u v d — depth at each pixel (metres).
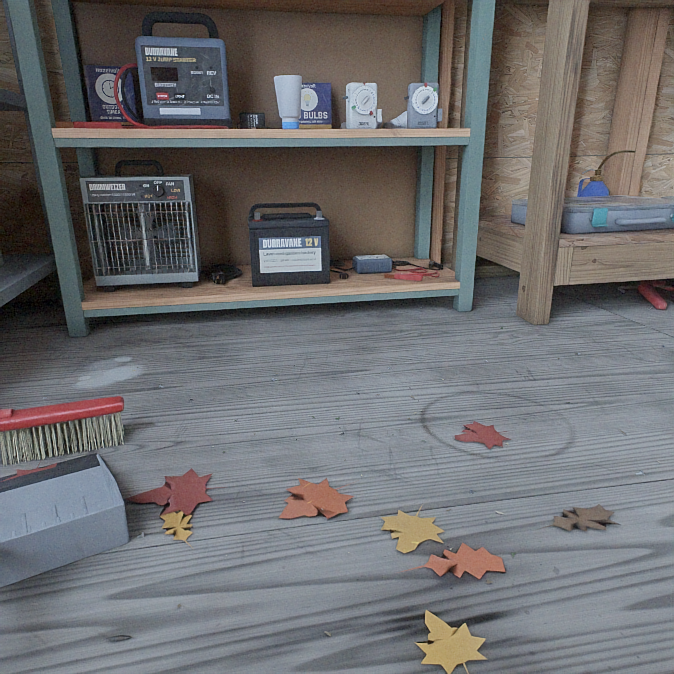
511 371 1.021
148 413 0.871
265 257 1.325
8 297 1.103
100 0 1.334
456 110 1.694
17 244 1.578
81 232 1.600
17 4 1.035
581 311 1.398
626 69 1.720
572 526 0.595
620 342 1.170
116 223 1.414
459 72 1.661
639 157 1.762
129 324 1.332
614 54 1.734
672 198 1.557
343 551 0.564
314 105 1.432
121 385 0.978
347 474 0.698
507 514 0.619
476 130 1.268
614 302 1.477
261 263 1.328
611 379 0.982
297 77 1.195
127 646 0.460
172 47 1.220
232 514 0.624
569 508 0.629
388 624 0.477
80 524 0.548
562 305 1.455
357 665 0.440
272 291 1.302
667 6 1.613
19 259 1.396
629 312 1.385
